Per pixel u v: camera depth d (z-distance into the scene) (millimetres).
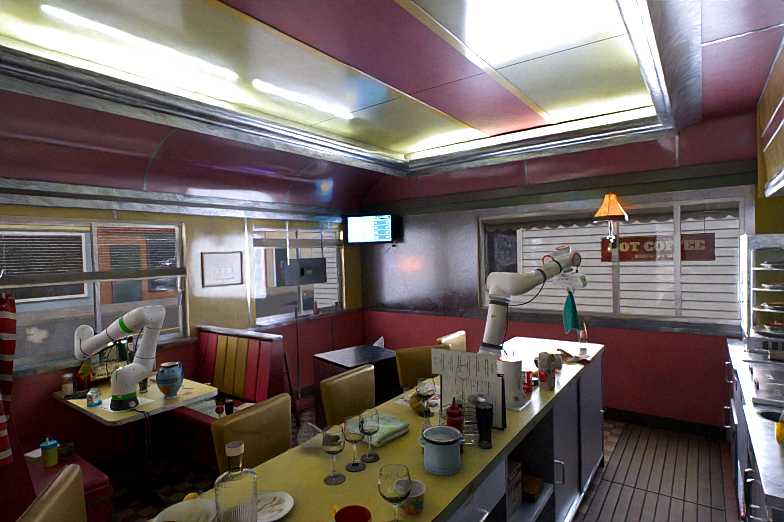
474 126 4168
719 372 3629
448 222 5103
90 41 2312
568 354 2881
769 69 2554
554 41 2488
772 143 2793
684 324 3762
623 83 3153
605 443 3650
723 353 3608
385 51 2562
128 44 2362
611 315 4148
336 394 2401
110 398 2918
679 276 3770
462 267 5017
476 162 4543
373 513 1227
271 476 1451
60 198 3132
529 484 2106
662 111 3104
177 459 3597
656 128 3541
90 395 2753
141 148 3392
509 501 1910
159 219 3737
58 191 3123
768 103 2772
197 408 3491
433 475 1426
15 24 2120
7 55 2071
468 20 2240
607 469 3223
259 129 3274
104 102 2512
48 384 3092
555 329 4418
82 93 2405
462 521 1356
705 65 2470
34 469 2542
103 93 2458
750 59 2406
